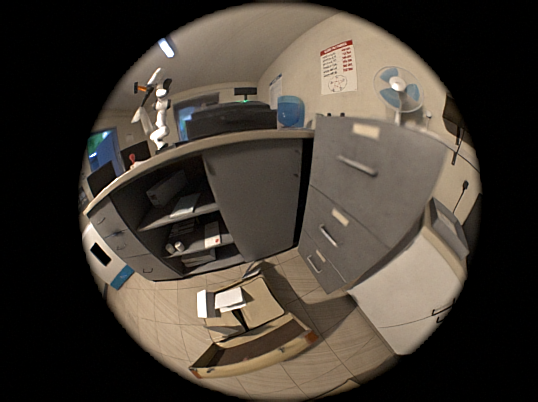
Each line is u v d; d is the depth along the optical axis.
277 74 1.190
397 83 0.127
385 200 0.229
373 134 0.206
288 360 0.234
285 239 0.838
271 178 0.507
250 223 0.600
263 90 1.853
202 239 0.646
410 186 0.154
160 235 0.528
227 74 1.309
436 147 0.065
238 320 0.389
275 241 0.797
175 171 0.662
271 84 1.472
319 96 0.808
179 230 0.683
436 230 0.135
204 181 0.757
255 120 0.402
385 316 0.247
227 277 0.745
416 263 0.186
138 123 0.935
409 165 0.145
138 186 0.366
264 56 0.894
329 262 0.533
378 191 0.245
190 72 0.750
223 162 0.379
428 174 0.103
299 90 0.995
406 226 0.175
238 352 0.198
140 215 0.362
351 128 0.261
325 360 0.196
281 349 0.160
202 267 0.716
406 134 0.125
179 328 0.266
